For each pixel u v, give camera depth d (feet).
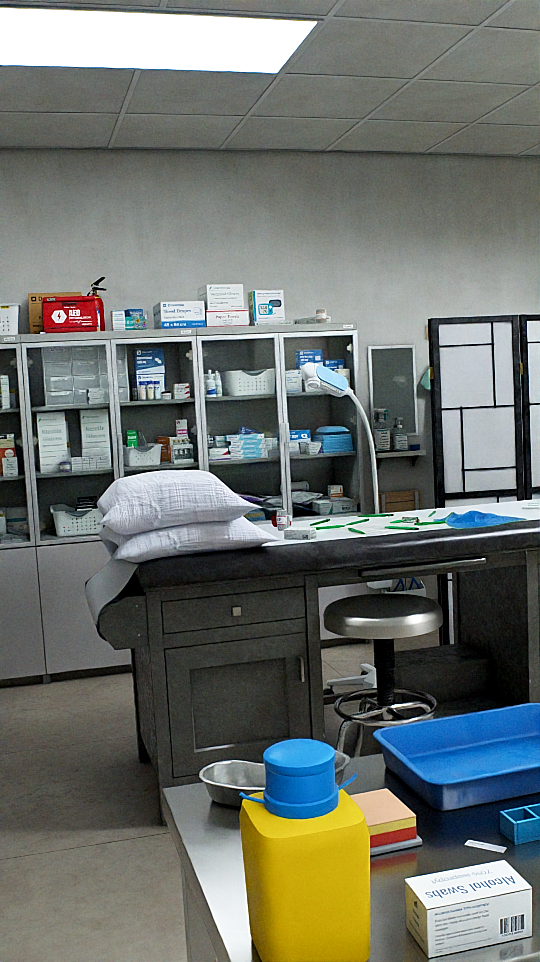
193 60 11.797
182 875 3.986
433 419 14.320
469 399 14.294
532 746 4.251
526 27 11.228
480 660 11.552
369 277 17.250
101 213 15.894
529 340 14.358
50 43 10.923
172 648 9.606
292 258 16.838
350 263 17.133
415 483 17.806
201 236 16.375
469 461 14.380
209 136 15.476
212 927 3.016
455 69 12.694
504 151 17.458
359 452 15.910
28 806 10.316
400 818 3.384
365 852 2.648
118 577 10.149
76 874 8.751
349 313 17.201
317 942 2.627
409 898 2.833
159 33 10.831
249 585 9.763
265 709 9.950
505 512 11.515
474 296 17.837
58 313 14.655
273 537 9.775
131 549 9.394
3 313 14.323
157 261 16.207
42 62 11.530
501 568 11.227
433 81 13.142
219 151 16.342
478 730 4.322
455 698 11.503
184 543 9.600
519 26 11.188
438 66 12.544
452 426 14.307
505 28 11.212
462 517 10.783
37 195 15.593
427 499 17.897
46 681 14.883
